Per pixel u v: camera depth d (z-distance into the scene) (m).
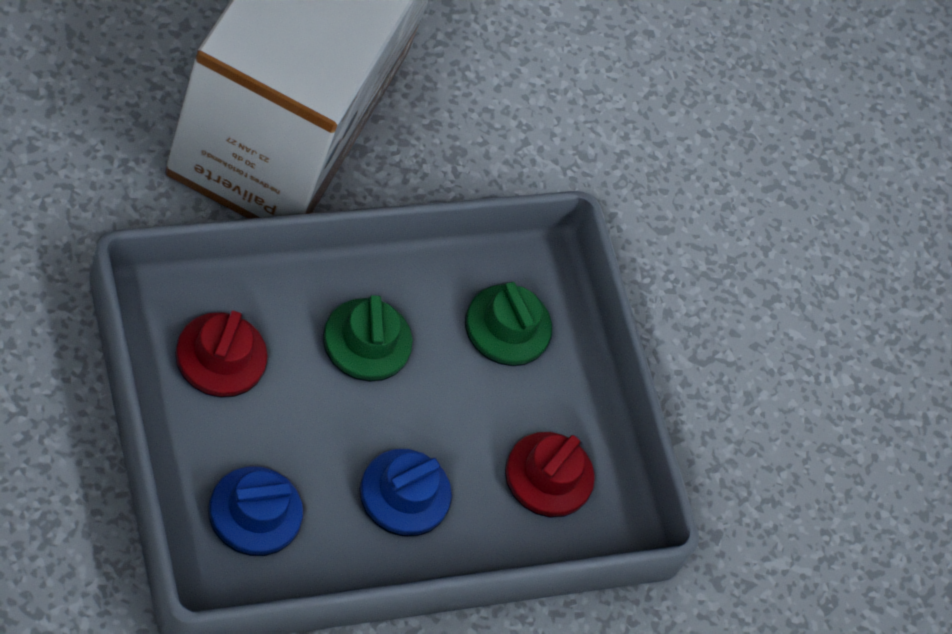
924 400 0.722
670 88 0.753
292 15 0.657
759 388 0.710
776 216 0.740
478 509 0.667
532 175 0.726
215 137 0.670
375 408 0.674
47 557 0.634
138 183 0.693
